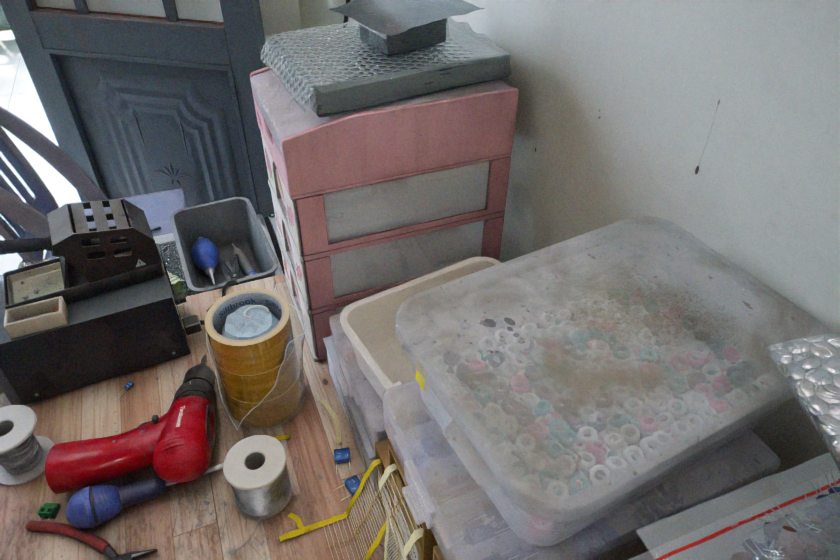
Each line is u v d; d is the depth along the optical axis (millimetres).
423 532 437
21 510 664
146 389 791
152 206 1655
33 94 3222
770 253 464
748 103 451
